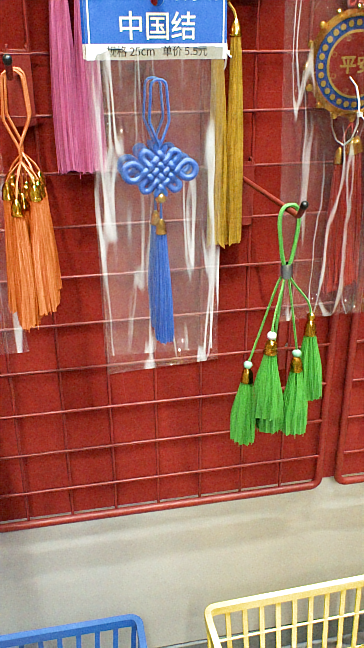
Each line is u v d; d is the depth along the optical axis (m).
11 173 0.451
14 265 0.472
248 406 0.551
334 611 0.917
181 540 0.806
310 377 0.555
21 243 0.457
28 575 0.780
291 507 0.821
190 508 0.788
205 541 0.815
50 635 0.750
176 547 0.809
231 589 0.858
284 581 0.872
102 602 0.821
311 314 0.538
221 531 0.814
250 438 0.567
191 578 0.836
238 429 0.558
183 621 0.864
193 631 0.876
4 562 0.765
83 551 0.782
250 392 0.552
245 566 0.846
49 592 0.797
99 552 0.788
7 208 0.456
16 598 0.790
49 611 0.810
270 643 0.914
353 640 0.858
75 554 0.781
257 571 0.855
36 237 0.460
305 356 0.550
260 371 0.529
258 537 0.830
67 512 0.754
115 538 0.784
